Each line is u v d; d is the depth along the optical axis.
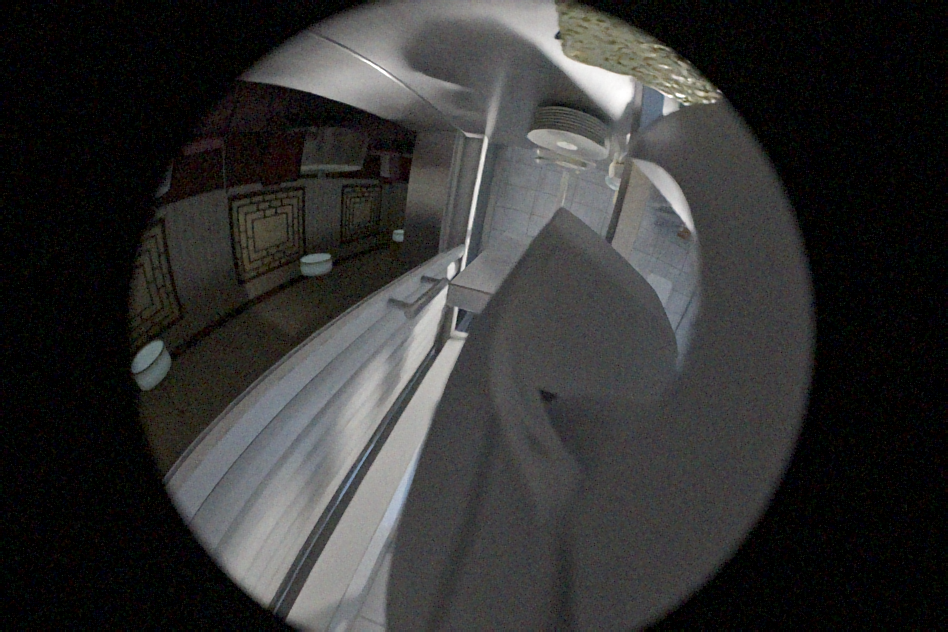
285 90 0.879
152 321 1.036
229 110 0.724
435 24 0.115
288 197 2.824
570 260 0.058
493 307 0.055
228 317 2.361
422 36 0.140
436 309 0.837
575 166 0.594
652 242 1.582
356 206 4.678
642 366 0.063
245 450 0.165
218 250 1.927
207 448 0.103
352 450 0.498
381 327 0.445
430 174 0.733
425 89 0.321
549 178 1.591
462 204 0.821
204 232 1.595
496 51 0.171
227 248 2.073
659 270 1.669
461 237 0.886
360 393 0.454
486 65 0.214
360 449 0.548
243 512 0.145
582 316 0.057
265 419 0.178
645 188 0.158
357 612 0.678
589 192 1.558
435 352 1.182
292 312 2.922
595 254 0.063
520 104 0.349
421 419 0.665
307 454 0.296
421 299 0.419
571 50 0.052
